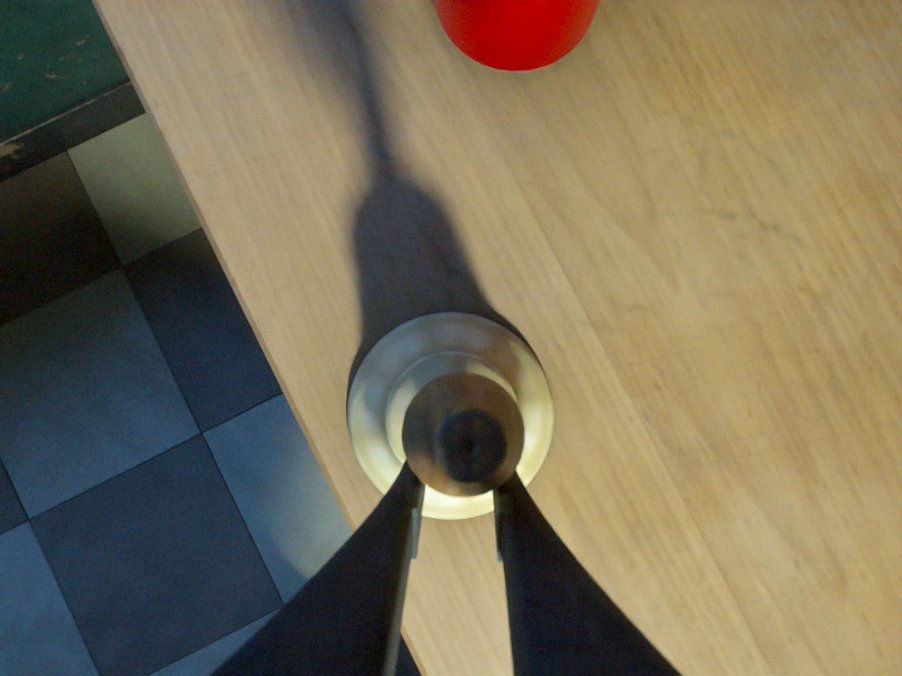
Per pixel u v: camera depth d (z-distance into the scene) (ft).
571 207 0.901
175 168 0.907
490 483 0.395
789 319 0.893
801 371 0.889
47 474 3.460
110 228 3.549
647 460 0.879
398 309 0.890
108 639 3.407
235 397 3.494
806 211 0.903
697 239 0.900
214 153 0.902
